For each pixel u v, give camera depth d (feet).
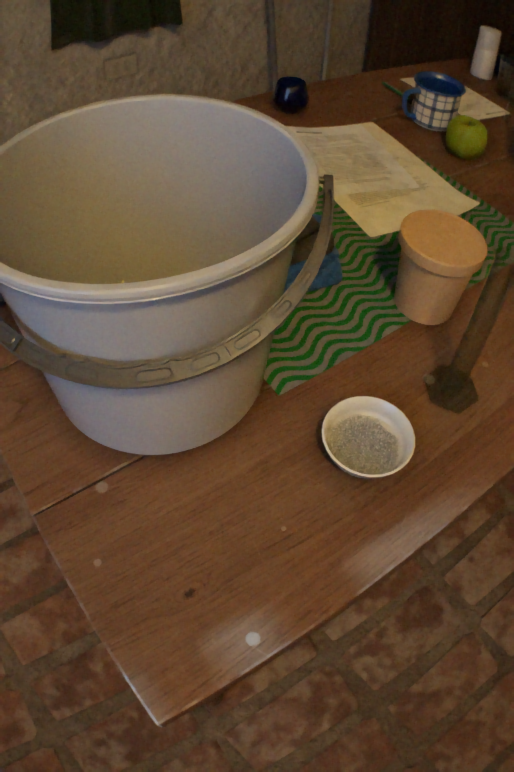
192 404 1.583
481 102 3.586
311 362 2.059
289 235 1.236
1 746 3.191
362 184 2.764
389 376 2.034
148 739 3.326
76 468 1.782
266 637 1.479
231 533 1.668
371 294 2.280
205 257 2.069
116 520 1.681
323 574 1.594
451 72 3.923
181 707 1.351
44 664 3.613
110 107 1.649
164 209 1.957
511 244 2.541
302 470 1.801
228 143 1.706
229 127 1.665
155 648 1.450
